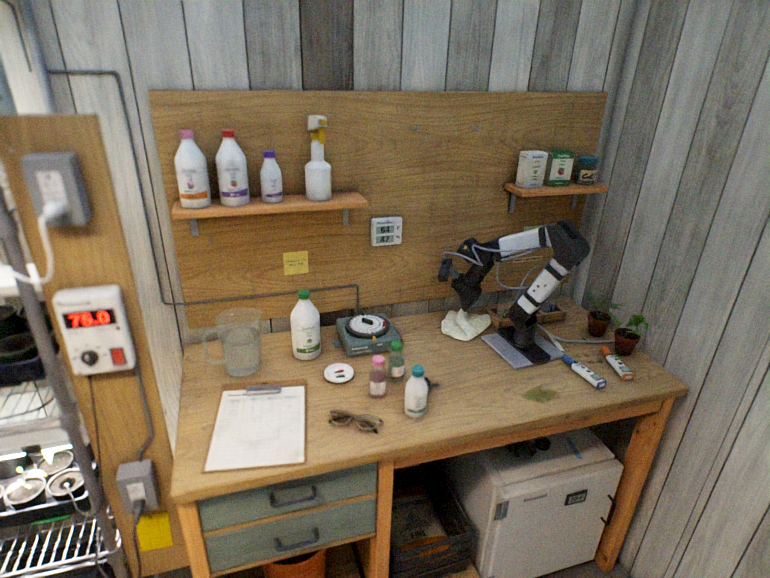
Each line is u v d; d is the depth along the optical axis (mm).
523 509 1583
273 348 1551
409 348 1575
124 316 1004
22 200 879
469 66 1464
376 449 1182
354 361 1502
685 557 1589
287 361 1491
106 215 931
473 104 1500
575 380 1451
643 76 1542
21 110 1188
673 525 1622
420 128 1483
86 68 1190
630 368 1514
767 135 1209
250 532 1216
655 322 1602
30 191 834
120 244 961
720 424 1417
